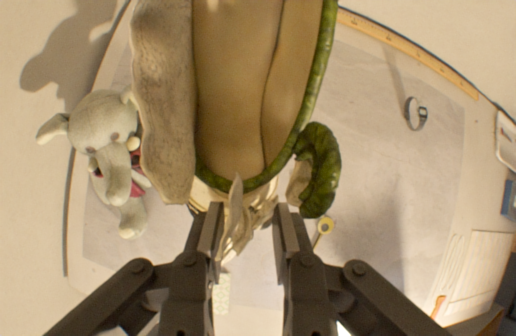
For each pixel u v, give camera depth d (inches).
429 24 14.38
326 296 2.41
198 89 4.92
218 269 3.55
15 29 5.98
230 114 5.52
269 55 4.61
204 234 3.47
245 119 5.74
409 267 17.65
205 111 5.31
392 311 2.08
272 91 4.94
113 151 9.21
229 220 2.02
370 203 17.11
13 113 8.13
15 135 8.71
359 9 16.70
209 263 3.12
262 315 16.41
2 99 6.92
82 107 8.13
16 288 8.63
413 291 17.80
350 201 16.94
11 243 8.79
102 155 9.00
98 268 15.15
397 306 2.13
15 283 8.63
